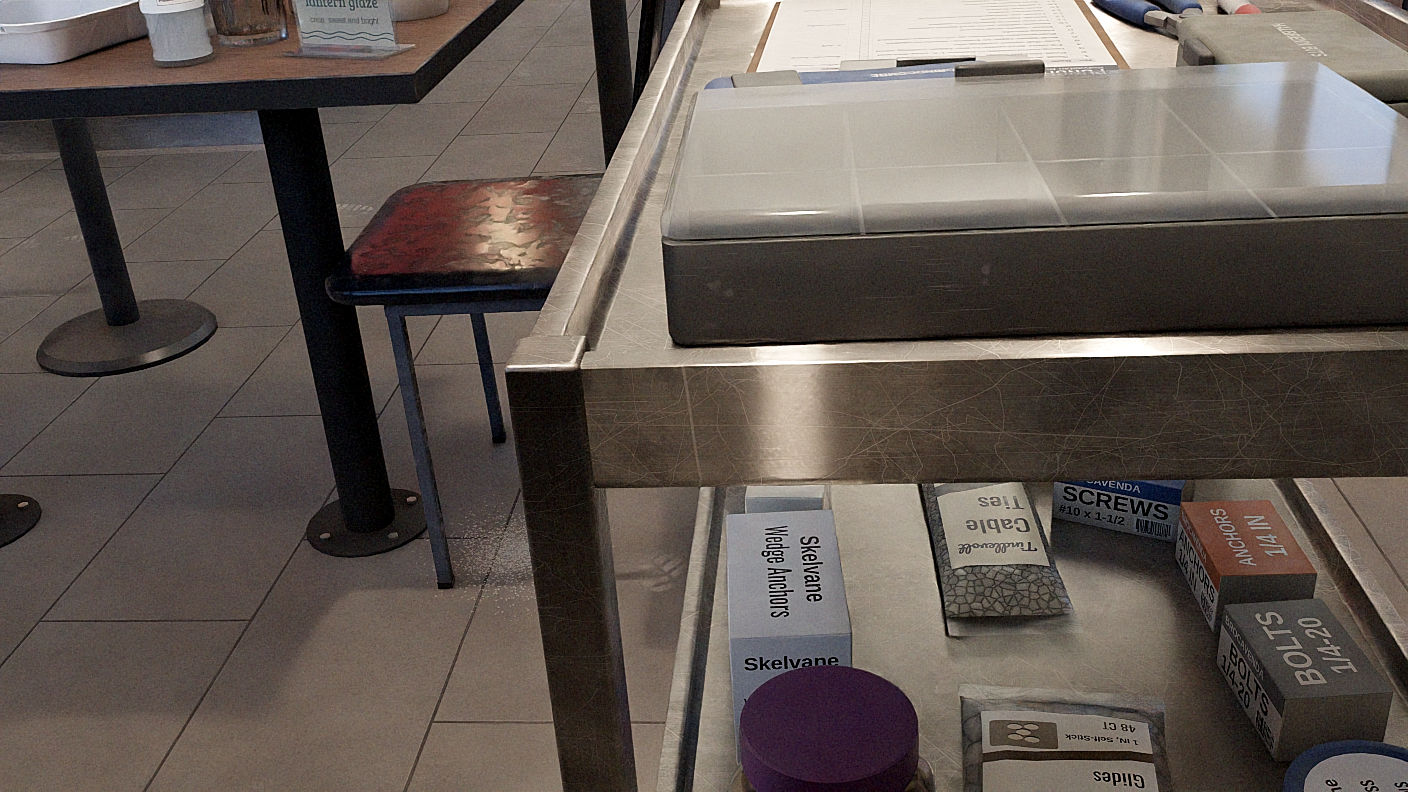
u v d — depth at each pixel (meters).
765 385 0.425
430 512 1.813
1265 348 0.407
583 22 5.505
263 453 2.262
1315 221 0.442
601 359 0.430
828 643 0.741
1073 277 0.455
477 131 4.059
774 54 0.876
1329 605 0.883
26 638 1.820
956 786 0.756
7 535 2.059
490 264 1.704
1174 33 0.860
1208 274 0.452
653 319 0.503
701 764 0.785
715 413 0.431
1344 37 0.696
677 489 2.069
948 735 0.794
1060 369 0.414
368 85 1.341
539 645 1.735
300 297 1.840
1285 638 0.784
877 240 0.454
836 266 0.459
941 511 0.982
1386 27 0.814
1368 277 0.449
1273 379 0.410
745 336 0.472
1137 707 0.806
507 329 2.675
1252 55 0.674
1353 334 0.412
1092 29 0.884
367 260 1.746
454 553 1.945
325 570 1.926
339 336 1.863
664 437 0.436
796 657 0.745
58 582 1.941
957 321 0.465
